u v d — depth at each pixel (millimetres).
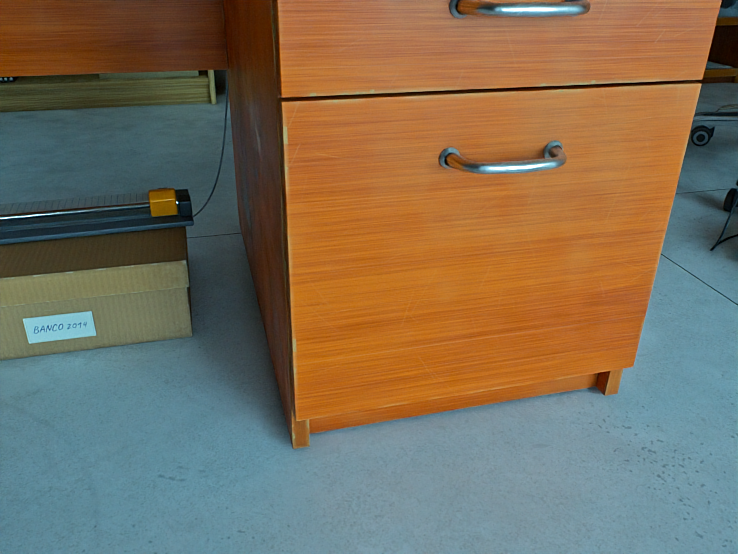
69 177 1599
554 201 684
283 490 718
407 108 598
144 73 2229
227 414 829
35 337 919
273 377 899
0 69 1076
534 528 678
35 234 967
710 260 1245
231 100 1176
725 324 1040
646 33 626
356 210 630
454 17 572
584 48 617
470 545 658
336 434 799
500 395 843
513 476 742
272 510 693
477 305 719
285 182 599
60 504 696
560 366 792
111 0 1074
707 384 900
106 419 817
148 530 668
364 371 719
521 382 787
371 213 635
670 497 718
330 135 590
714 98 2492
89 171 1640
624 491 725
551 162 613
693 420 833
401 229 652
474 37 585
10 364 916
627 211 715
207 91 2280
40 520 677
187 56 1141
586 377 869
